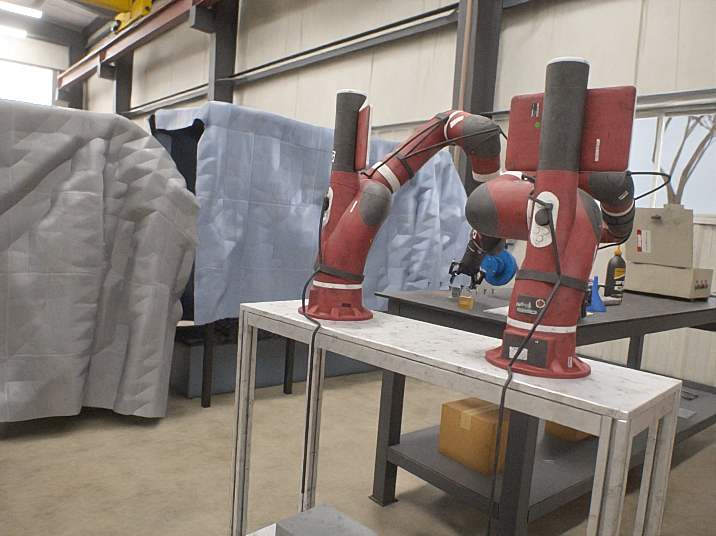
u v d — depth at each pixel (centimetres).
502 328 180.5
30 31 1752.4
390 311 221.2
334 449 276.4
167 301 288.6
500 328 181.1
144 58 1455.1
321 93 844.5
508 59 589.4
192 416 305.0
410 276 393.5
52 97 1856.4
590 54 517.8
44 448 250.3
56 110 254.4
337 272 147.7
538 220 108.0
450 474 201.6
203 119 293.4
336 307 148.7
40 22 1775.8
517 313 110.2
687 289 277.1
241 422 161.7
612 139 104.9
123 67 1471.0
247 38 1028.7
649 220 283.4
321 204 352.3
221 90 1029.9
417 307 209.8
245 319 159.3
